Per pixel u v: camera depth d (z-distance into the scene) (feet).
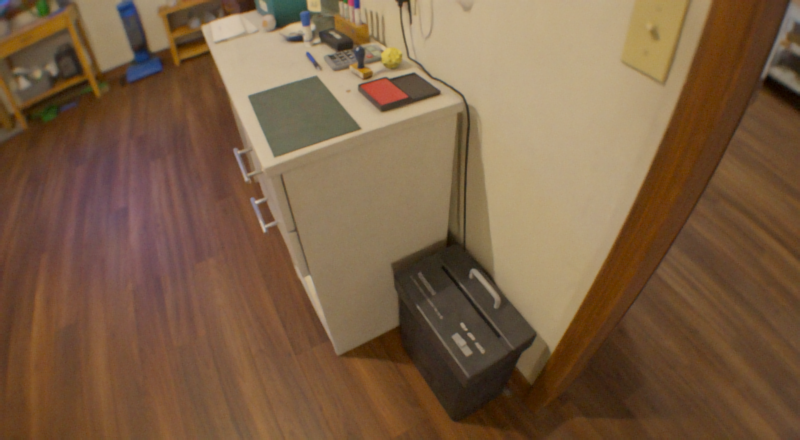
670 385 3.564
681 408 3.372
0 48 6.333
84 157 6.693
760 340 3.779
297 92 2.786
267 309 4.378
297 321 4.275
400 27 3.181
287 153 2.277
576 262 2.377
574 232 2.303
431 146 2.826
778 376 3.417
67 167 6.493
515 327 2.880
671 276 4.550
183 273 4.722
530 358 3.305
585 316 2.383
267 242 5.084
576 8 1.677
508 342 2.798
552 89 2.037
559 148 2.166
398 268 3.554
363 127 2.445
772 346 3.696
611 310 2.186
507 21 2.115
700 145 1.363
